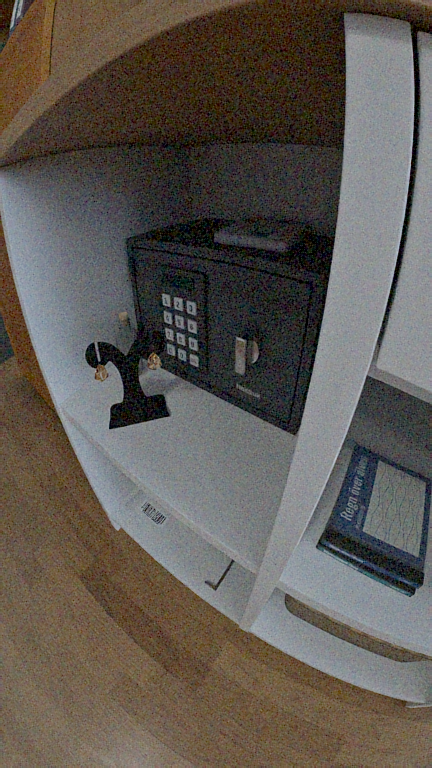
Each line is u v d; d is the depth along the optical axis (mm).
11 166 219
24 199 255
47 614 457
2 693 260
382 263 74
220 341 372
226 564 528
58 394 406
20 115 125
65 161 279
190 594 544
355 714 300
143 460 339
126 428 378
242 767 243
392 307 80
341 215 75
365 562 220
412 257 68
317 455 128
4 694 261
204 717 335
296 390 333
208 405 415
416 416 389
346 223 75
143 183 407
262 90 131
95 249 382
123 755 243
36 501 686
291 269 266
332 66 78
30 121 122
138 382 360
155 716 328
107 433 370
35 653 375
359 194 68
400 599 197
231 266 307
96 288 410
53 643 408
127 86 110
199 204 516
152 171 412
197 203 517
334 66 77
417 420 383
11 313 770
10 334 915
